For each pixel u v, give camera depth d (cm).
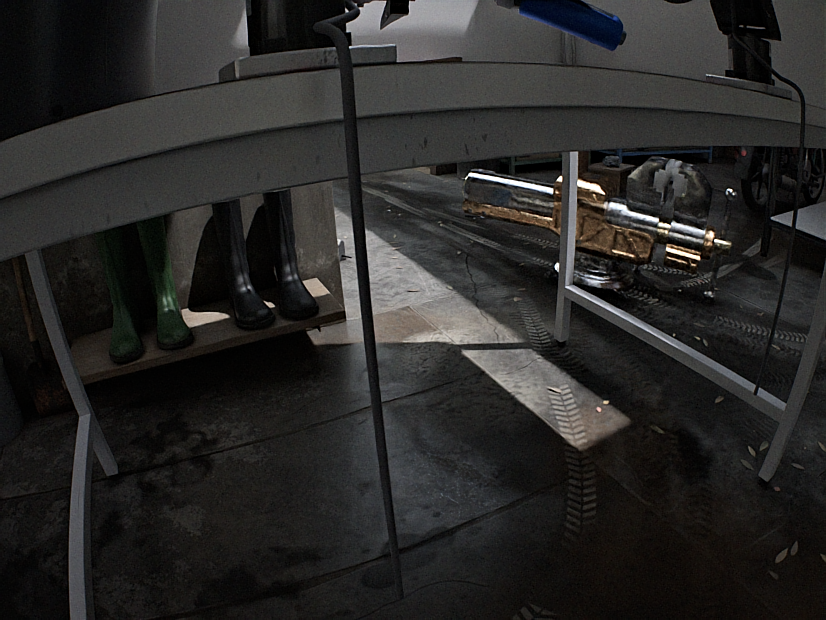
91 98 31.0
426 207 335.8
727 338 164.9
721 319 177.8
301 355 173.1
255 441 133.1
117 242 135.8
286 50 26.2
